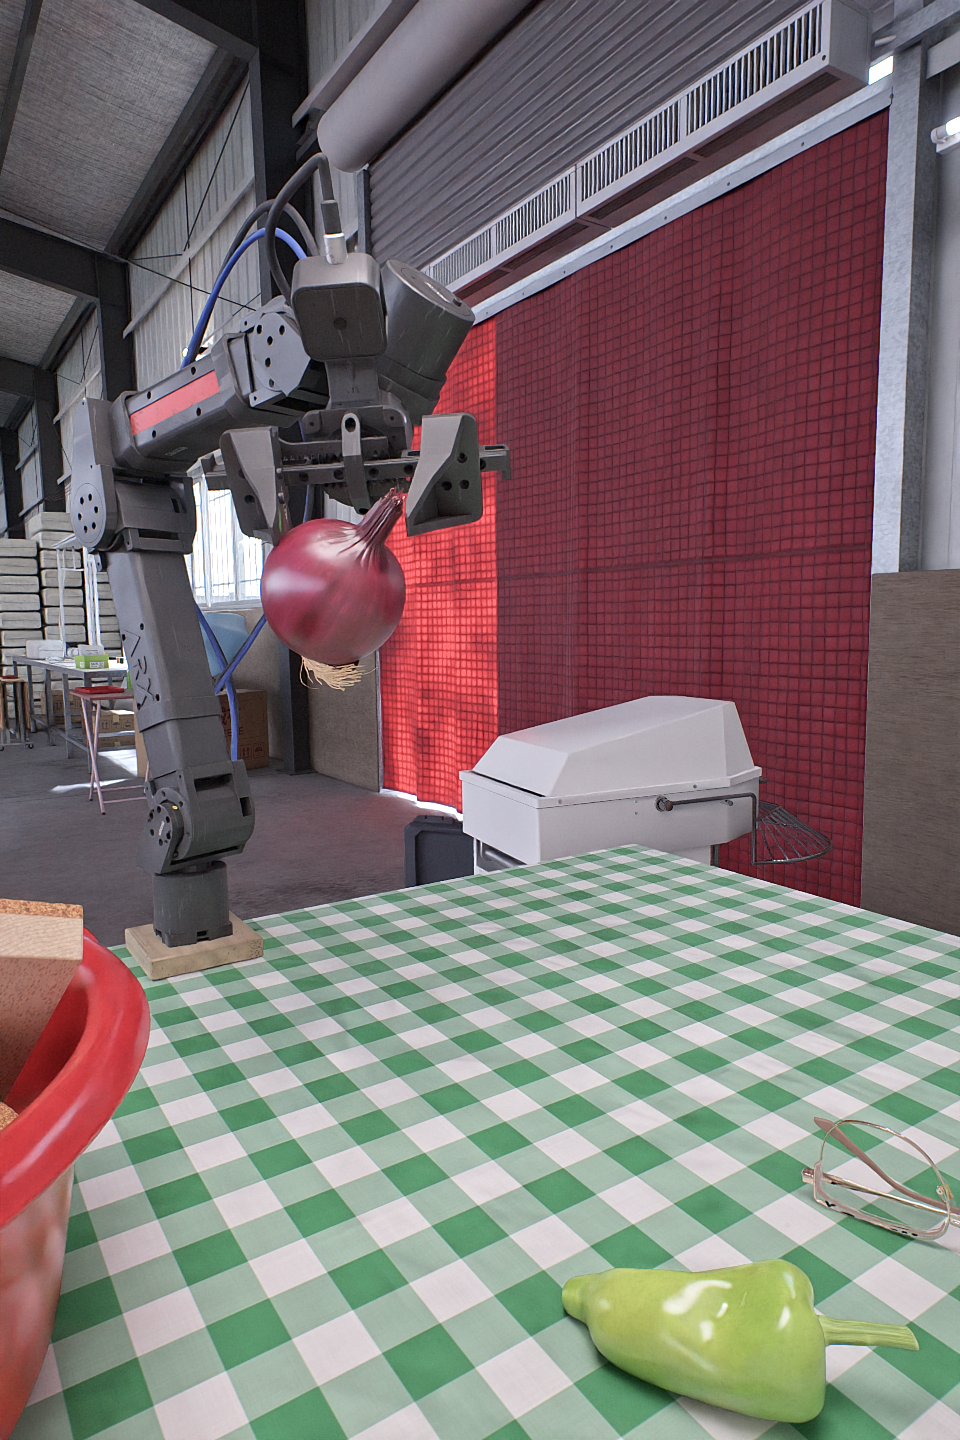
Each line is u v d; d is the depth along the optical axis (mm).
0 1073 384
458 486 502
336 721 6157
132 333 10606
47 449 14991
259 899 3518
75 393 13247
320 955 767
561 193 3490
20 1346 293
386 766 5648
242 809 765
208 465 508
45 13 6735
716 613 3288
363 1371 342
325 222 464
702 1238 412
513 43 4109
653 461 3503
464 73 4445
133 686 753
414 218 4930
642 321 3513
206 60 7055
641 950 769
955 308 2619
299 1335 360
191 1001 678
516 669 4377
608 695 3840
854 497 2810
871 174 2689
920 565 2756
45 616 10677
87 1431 320
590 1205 436
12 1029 363
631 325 3567
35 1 6431
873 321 2715
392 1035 617
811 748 2992
